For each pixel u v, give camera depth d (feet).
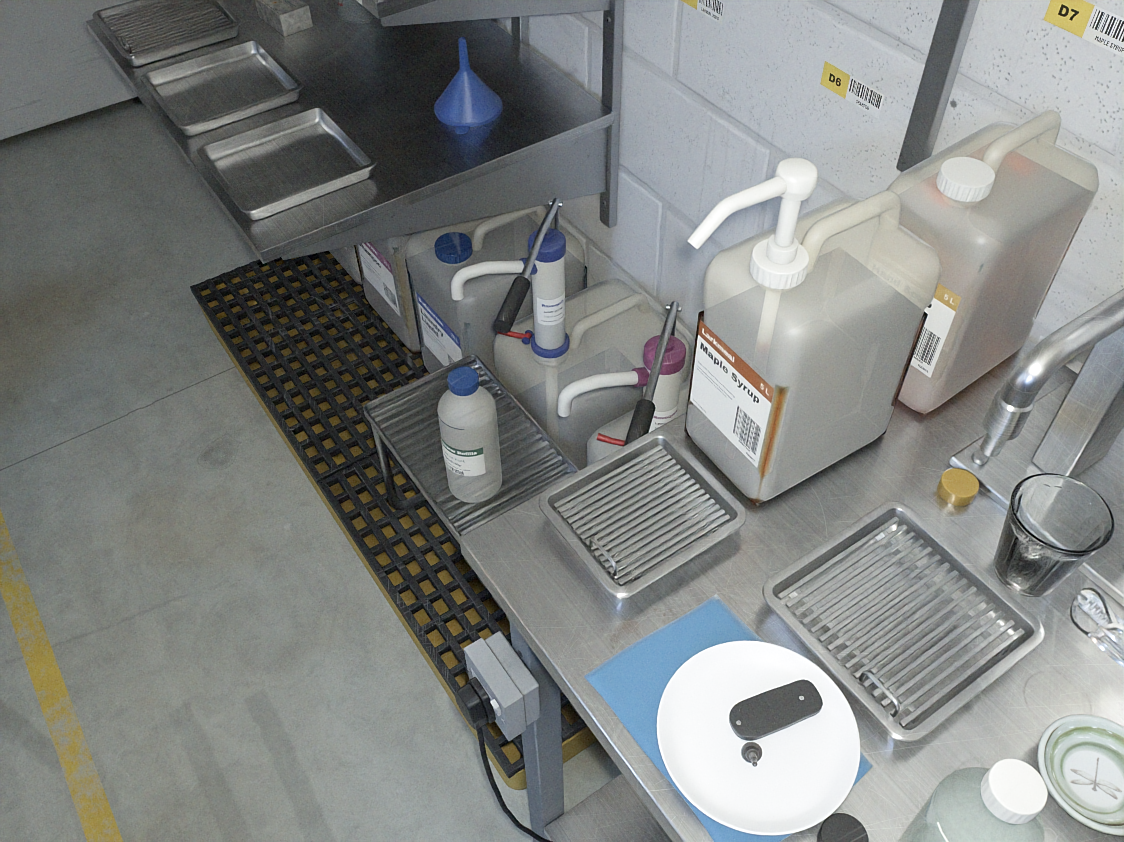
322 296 7.760
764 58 4.332
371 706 5.905
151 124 10.195
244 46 5.801
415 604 5.883
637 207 5.767
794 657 2.788
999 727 2.702
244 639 6.218
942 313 3.132
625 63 5.233
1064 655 2.842
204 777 5.636
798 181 2.450
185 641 6.215
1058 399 3.447
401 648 6.158
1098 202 3.294
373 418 5.549
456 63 5.770
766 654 2.809
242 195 4.920
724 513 3.112
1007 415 2.211
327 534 6.741
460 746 5.732
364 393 7.036
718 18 4.453
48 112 9.832
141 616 6.340
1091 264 3.418
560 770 4.414
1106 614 2.882
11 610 6.384
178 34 5.911
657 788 2.607
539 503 3.122
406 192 4.935
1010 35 3.296
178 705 5.930
